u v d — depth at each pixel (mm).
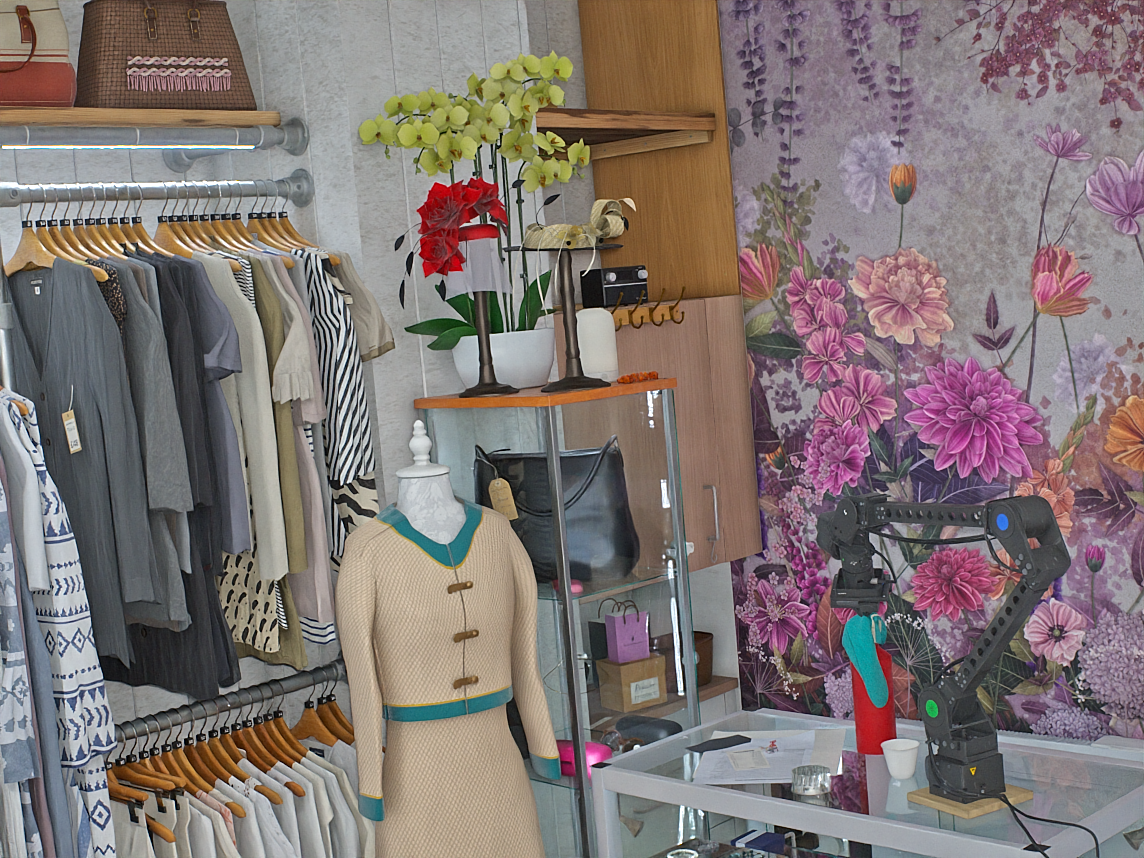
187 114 3429
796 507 4490
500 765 3235
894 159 4165
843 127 4252
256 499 3252
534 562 3528
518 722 3645
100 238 3222
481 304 3501
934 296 4137
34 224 3497
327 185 3573
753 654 4645
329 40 3514
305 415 3324
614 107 4725
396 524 3159
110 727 2948
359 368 3385
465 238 3455
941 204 4094
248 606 3367
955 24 4010
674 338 4308
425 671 3149
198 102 3492
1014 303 3996
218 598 3238
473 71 3577
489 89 3583
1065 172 3870
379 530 3154
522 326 3667
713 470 4423
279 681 3560
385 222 3575
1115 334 3836
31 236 3127
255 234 3476
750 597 4628
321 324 3411
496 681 3220
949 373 4135
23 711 2817
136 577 3027
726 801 3059
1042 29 3864
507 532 3271
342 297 3373
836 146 4273
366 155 3537
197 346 3179
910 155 4134
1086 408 3905
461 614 3135
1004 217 3986
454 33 3731
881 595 3091
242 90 3558
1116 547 3896
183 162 3737
